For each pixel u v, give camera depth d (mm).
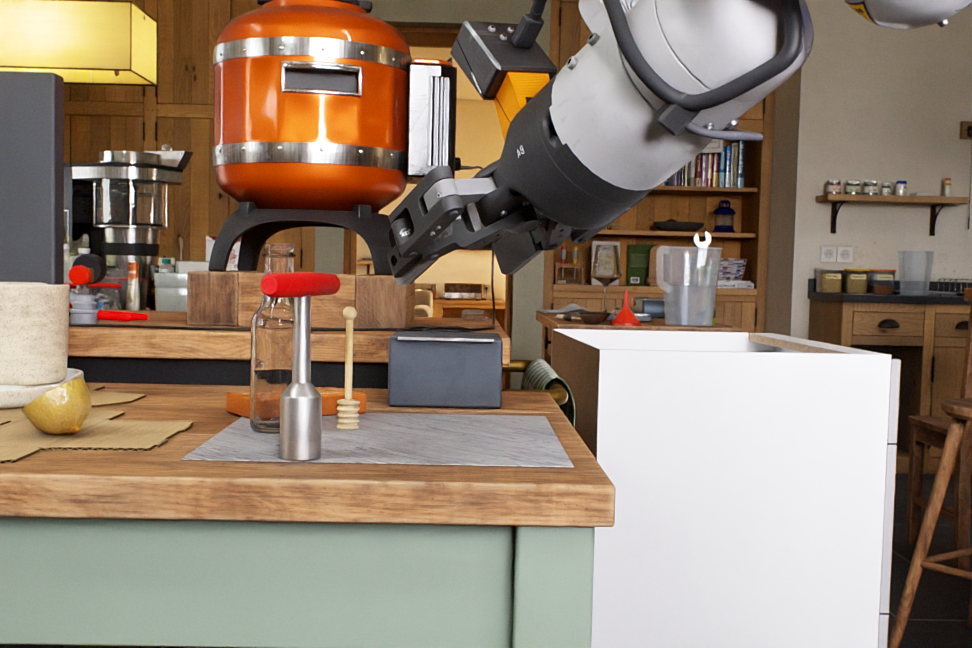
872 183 5774
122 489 782
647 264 6665
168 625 818
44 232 1357
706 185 6504
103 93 6270
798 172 5891
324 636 821
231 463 841
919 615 3182
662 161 527
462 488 787
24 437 919
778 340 2247
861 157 5893
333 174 1565
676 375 1839
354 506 786
